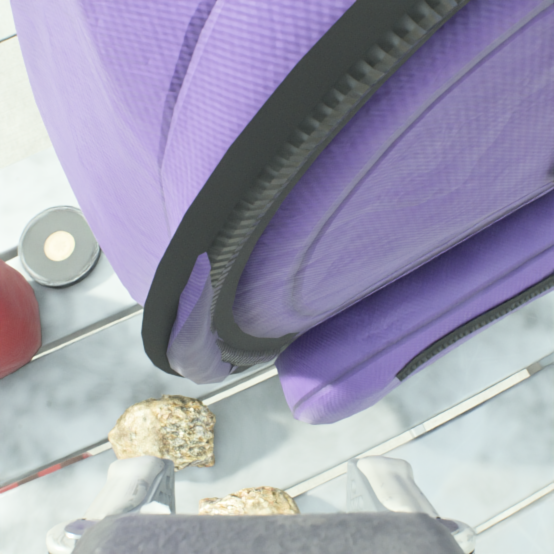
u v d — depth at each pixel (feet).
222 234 0.364
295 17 0.266
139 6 0.292
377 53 0.273
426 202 0.492
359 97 0.294
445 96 0.353
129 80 0.329
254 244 0.418
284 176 0.329
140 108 0.343
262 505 1.095
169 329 0.475
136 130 0.363
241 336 0.617
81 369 1.250
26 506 1.157
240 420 1.219
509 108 0.406
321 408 0.889
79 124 0.493
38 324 1.195
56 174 1.397
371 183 0.417
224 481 1.180
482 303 0.869
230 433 1.211
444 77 0.331
